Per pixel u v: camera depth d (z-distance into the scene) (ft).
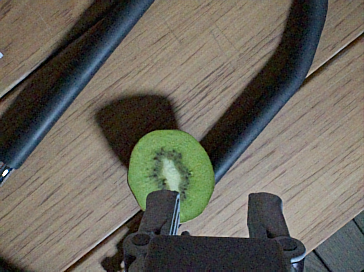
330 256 4.800
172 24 1.053
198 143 1.053
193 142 1.052
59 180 1.101
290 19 1.103
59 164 1.090
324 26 1.124
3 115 1.035
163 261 0.370
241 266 0.364
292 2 1.093
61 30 1.010
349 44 1.160
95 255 1.172
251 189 1.207
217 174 1.119
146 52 1.059
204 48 1.082
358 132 1.222
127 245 0.576
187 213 1.019
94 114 1.074
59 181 1.101
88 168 1.106
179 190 1.025
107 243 1.170
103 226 1.154
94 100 1.065
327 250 4.772
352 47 1.155
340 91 1.180
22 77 1.022
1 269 1.117
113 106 1.078
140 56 1.058
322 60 1.147
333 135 1.210
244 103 1.138
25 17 0.989
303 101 1.167
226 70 1.107
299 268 0.565
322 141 1.209
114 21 0.979
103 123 1.084
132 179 1.012
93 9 1.011
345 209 1.280
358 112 1.206
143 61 1.063
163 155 1.033
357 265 4.900
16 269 1.141
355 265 4.895
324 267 4.825
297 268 0.563
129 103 1.083
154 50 1.061
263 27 1.096
